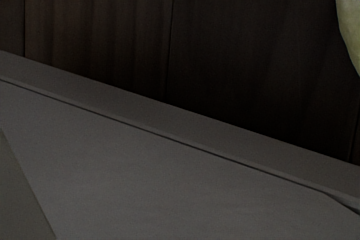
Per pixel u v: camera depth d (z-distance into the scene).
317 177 0.154
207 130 0.169
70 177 0.160
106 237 0.147
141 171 0.159
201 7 0.195
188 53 0.201
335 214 0.147
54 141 0.169
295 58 0.185
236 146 0.163
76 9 0.217
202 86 0.202
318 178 0.154
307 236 0.143
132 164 0.161
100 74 0.219
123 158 0.163
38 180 0.160
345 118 0.183
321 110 0.186
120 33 0.211
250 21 0.189
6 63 0.195
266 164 0.158
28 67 0.193
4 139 0.069
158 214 0.150
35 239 0.071
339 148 0.187
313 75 0.184
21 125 0.174
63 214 0.152
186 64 0.203
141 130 0.168
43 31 0.226
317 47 0.181
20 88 0.184
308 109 0.188
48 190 0.158
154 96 0.212
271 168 0.157
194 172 0.157
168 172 0.158
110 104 0.178
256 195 0.151
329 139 0.187
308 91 0.186
